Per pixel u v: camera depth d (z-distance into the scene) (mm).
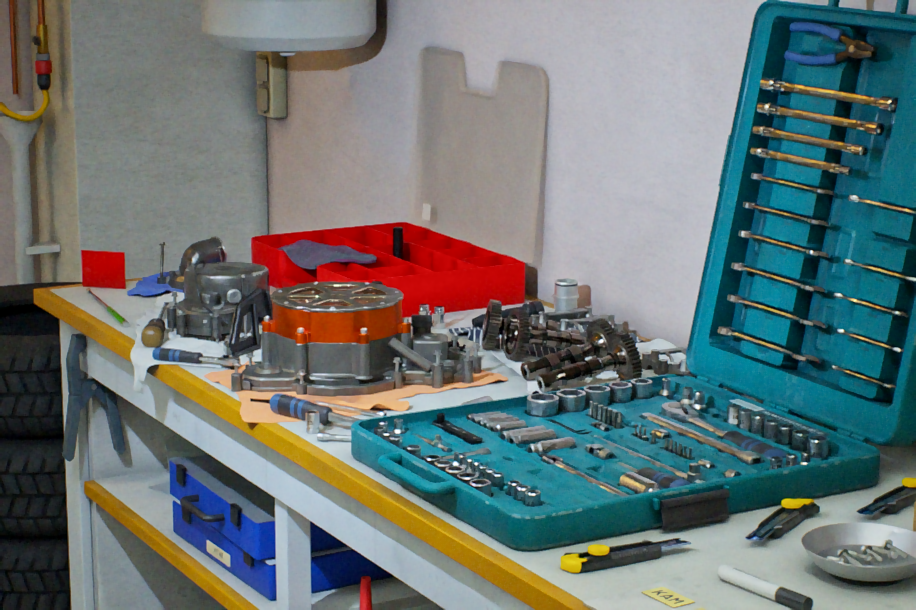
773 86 2887
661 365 3137
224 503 3248
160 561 3863
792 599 2185
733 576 2254
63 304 3614
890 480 2633
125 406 3767
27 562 3911
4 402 3836
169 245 4574
